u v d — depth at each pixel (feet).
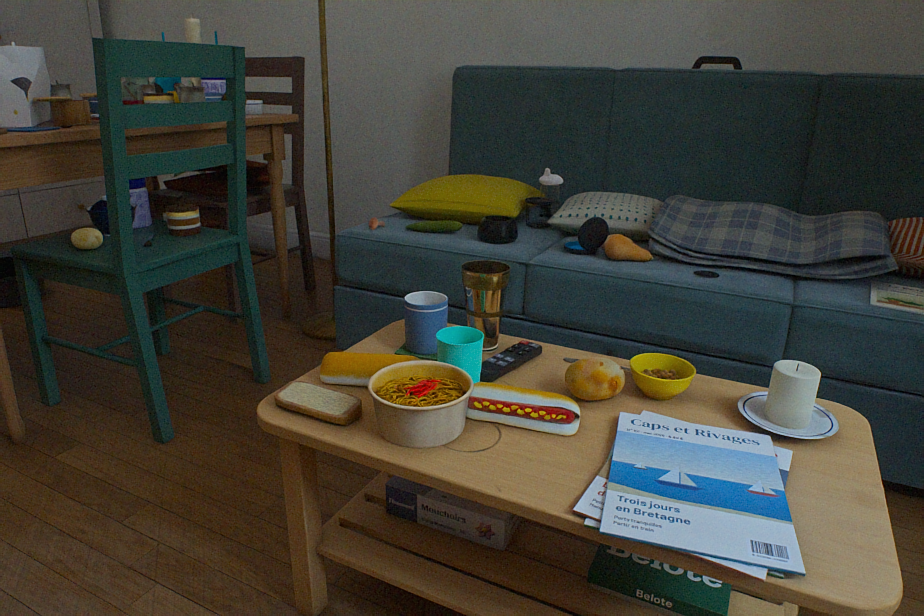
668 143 6.841
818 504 2.477
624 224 5.858
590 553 3.389
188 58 4.702
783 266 4.979
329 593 3.696
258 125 6.874
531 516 2.464
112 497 4.479
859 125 6.011
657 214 5.896
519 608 3.024
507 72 7.477
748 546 2.189
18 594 3.602
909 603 3.662
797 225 5.301
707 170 6.727
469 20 8.189
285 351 6.940
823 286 4.768
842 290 4.683
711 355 4.958
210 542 4.075
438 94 8.701
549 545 3.444
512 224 5.780
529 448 2.835
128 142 5.523
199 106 4.941
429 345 3.710
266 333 7.410
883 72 6.374
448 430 2.828
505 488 2.553
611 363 3.203
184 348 6.962
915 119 5.797
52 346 6.931
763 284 4.785
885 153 5.968
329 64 9.345
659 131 6.853
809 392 2.903
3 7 9.476
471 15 8.157
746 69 6.935
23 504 4.371
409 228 6.195
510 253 5.505
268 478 4.748
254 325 6.010
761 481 2.553
